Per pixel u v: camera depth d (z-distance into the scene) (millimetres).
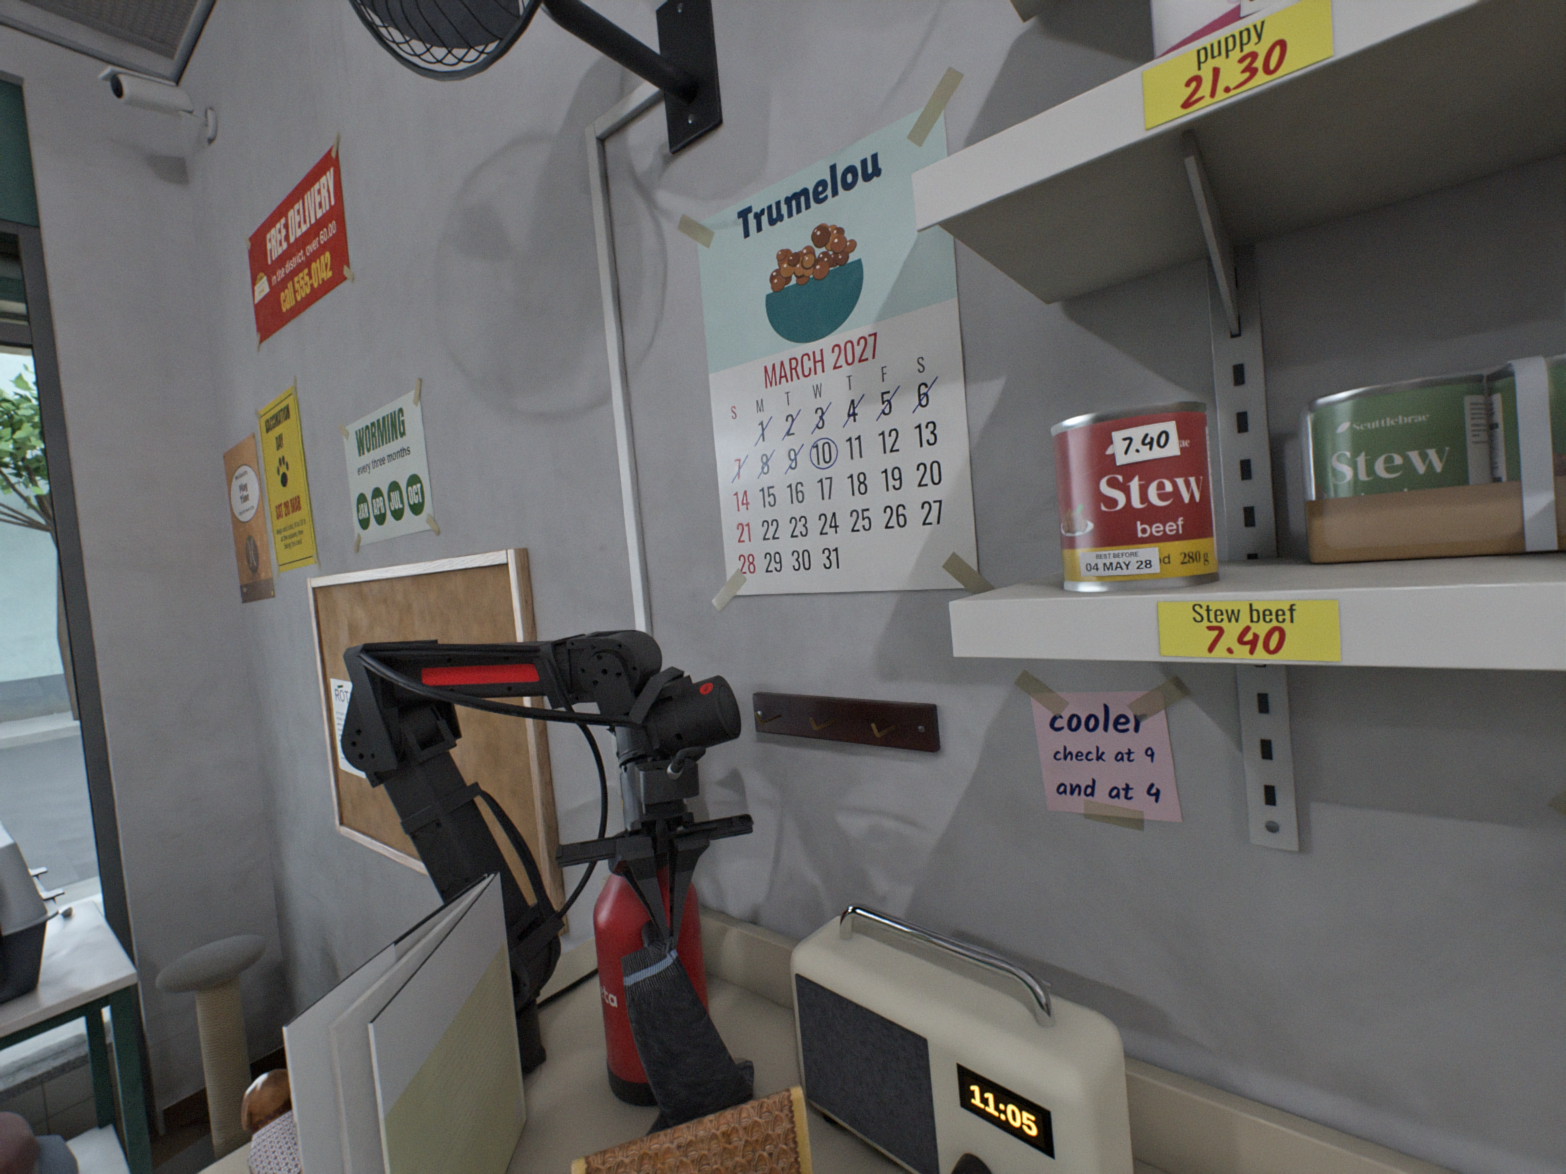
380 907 1509
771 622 741
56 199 1742
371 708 637
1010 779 589
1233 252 449
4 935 1224
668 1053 546
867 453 646
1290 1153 458
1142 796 523
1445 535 335
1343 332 429
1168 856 517
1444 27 252
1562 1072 397
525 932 683
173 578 1878
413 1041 448
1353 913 451
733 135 717
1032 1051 441
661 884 633
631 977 566
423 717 688
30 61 1720
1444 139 332
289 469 1623
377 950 1541
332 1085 441
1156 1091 508
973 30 555
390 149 1186
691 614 817
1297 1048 476
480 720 1129
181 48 1815
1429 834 424
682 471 806
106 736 1786
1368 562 356
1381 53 264
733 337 736
